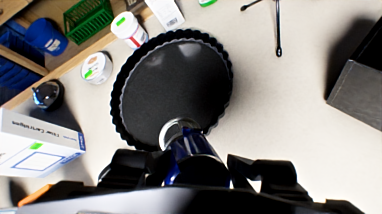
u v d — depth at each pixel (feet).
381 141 0.994
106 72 1.779
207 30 1.612
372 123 0.968
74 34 6.225
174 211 0.269
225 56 1.420
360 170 0.986
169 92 1.535
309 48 1.277
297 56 1.287
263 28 1.441
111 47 1.957
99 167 1.541
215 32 1.578
